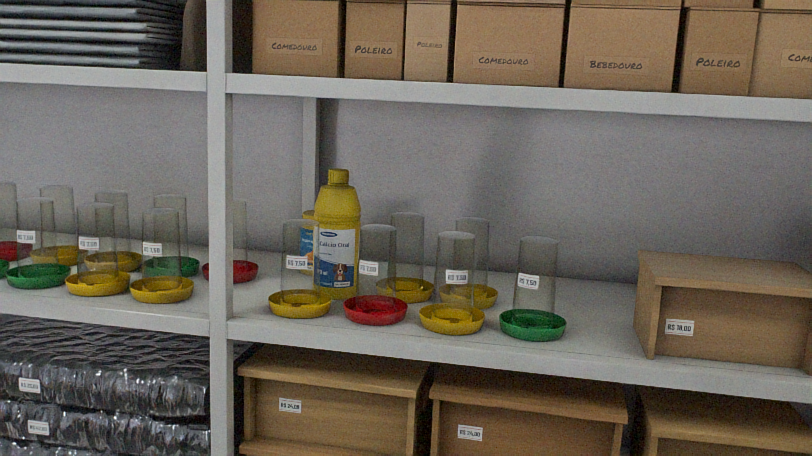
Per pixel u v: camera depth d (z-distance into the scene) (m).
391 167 1.338
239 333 0.991
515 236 1.319
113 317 1.023
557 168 1.283
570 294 1.198
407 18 0.909
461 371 1.053
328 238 1.090
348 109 1.333
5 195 1.500
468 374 1.044
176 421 1.076
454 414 1.017
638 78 0.867
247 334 0.989
